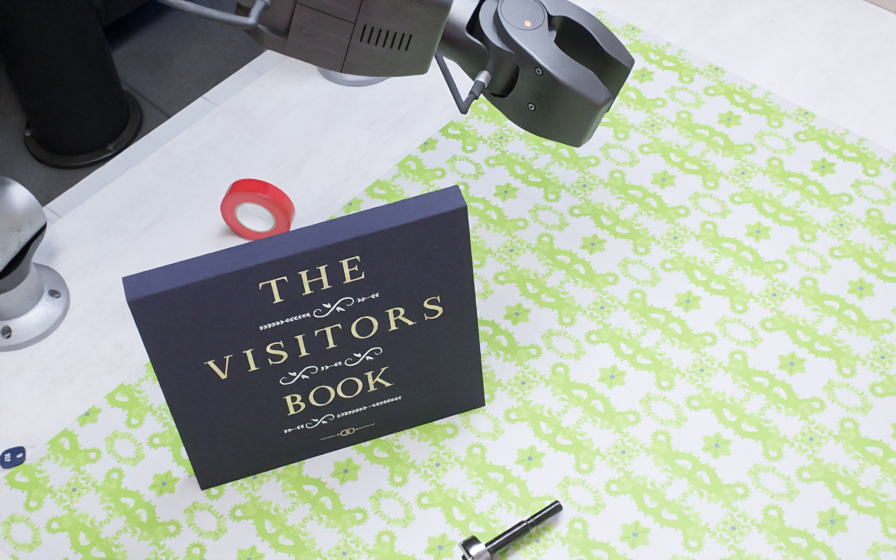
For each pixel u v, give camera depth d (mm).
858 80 1440
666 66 1478
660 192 1354
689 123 1416
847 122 1400
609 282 1283
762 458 1140
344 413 1147
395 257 1024
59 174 2737
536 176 1384
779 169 1361
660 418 1176
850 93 1428
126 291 979
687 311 1251
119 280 1343
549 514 1101
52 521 1161
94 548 1140
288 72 1532
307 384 1104
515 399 1203
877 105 1413
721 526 1102
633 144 1403
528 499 1134
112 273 1351
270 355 1064
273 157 1441
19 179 2737
